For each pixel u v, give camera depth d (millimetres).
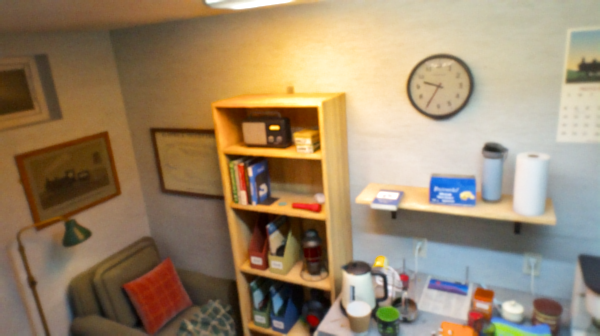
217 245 2794
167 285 2658
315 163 2217
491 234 1908
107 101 2699
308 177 2264
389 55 1885
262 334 2645
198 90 2472
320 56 2043
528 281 1893
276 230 2281
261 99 2050
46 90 2437
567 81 1592
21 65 2344
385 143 2019
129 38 2610
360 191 2162
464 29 1710
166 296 2629
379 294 1985
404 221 2094
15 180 2224
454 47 1748
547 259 1825
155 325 2535
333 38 1985
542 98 1653
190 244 2921
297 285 2441
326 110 1843
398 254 2167
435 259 2076
